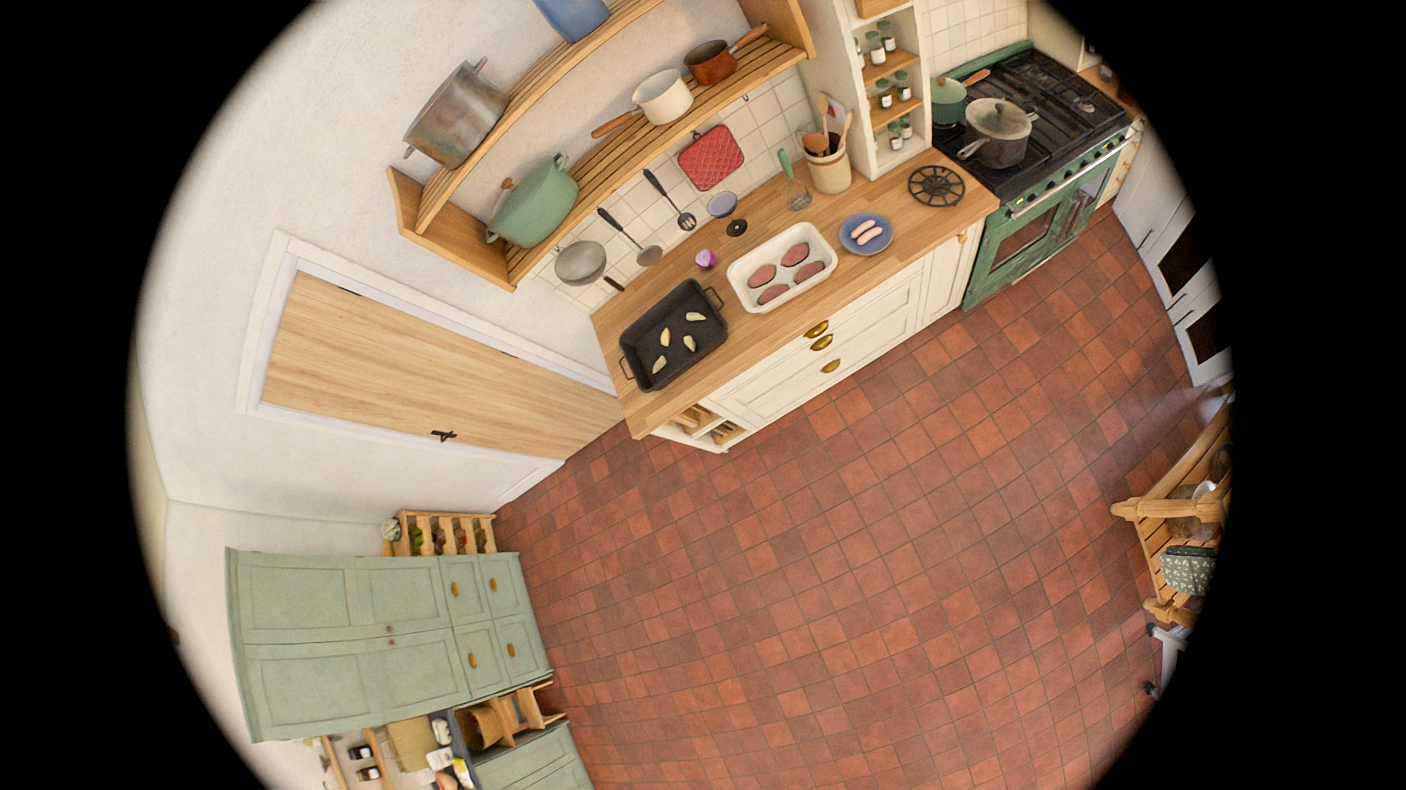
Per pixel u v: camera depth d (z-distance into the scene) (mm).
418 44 482
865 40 671
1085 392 1187
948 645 1309
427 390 1499
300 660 1076
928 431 1577
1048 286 1338
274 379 998
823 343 1254
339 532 2055
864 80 696
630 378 1253
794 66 845
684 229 1228
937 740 1185
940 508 1481
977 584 1315
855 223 1025
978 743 1073
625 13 479
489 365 1549
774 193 1203
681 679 1909
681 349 1256
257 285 696
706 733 1754
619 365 1386
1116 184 936
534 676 2198
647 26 657
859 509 1671
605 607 2266
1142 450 969
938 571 1422
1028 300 1393
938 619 1367
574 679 2272
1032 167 744
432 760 1403
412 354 1294
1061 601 1076
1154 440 932
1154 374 960
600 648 2221
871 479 1672
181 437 817
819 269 1052
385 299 1023
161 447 745
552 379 1823
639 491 2316
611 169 837
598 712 2122
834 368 1480
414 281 1041
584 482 2559
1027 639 1119
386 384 1349
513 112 573
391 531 2166
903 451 1620
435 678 1656
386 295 1013
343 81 451
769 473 1935
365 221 788
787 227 1150
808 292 1072
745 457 2020
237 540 1335
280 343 909
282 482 1468
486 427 1938
